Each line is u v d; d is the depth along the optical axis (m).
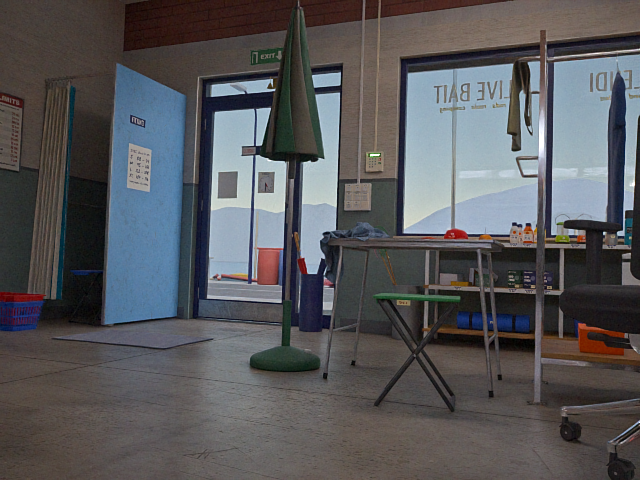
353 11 5.135
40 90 5.104
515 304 4.509
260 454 1.723
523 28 4.593
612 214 2.646
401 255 4.862
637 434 1.653
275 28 5.415
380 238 2.778
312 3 5.287
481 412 2.318
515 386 2.862
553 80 4.566
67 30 5.375
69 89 5.008
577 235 4.445
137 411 2.161
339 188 5.098
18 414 2.068
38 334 4.166
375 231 2.983
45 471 1.531
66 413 2.102
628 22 4.318
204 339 4.128
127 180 4.964
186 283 5.632
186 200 5.682
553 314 4.405
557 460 1.758
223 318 5.564
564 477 1.614
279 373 2.996
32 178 5.040
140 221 5.128
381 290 4.910
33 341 3.822
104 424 1.979
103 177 5.831
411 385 2.803
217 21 5.656
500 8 4.667
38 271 5.014
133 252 5.049
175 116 5.577
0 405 2.182
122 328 4.684
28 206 5.006
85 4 5.575
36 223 5.072
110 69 5.900
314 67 5.321
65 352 3.428
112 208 4.802
